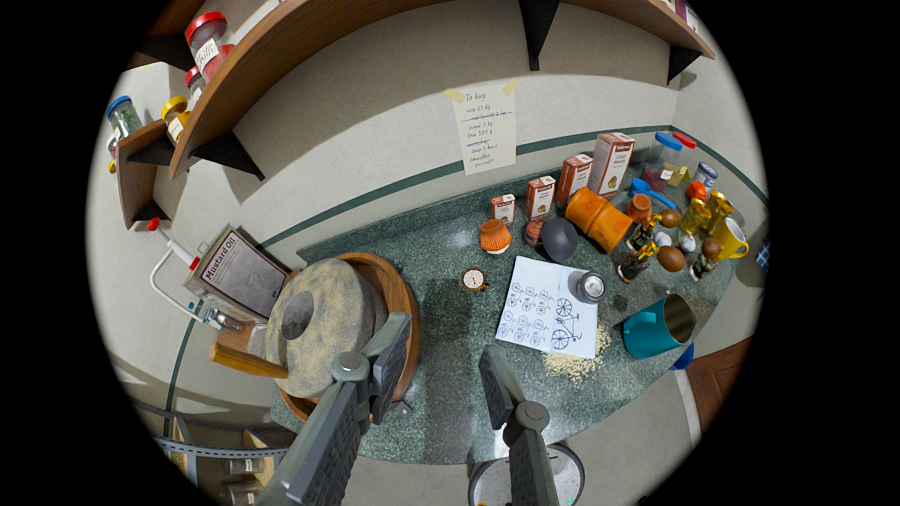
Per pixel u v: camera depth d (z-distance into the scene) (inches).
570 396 6.05
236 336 17.71
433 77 10.72
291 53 5.97
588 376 6.33
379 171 16.01
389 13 6.52
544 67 9.72
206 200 13.25
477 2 6.38
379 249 20.78
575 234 11.46
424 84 11.06
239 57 3.20
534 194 14.02
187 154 5.31
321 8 3.58
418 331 11.83
